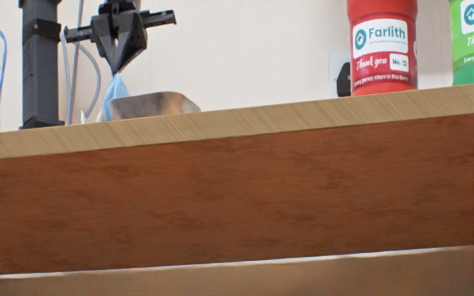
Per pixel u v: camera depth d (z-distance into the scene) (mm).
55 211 1525
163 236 1668
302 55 1926
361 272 1812
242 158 1303
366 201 1493
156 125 1256
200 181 1391
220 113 1240
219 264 1875
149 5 2022
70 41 1652
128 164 1320
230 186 1414
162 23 1639
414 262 1795
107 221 1580
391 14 1338
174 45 1991
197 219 1572
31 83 1849
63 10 2065
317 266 1833
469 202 1509
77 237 1672
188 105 1310
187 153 1282
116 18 1631
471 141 1257
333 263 1827
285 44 1939
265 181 1395
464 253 1778
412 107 1188
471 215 1577
